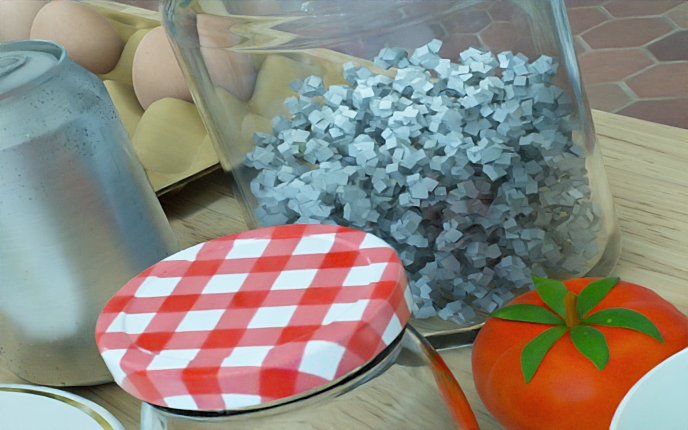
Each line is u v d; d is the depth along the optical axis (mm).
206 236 562
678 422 315
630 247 484
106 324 321
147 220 459
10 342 466
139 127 615
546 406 367
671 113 2491
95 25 702
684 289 454
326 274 322
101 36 703
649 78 2644
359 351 300
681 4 2940
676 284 457
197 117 612
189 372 295
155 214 465
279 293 318
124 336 315
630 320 371
